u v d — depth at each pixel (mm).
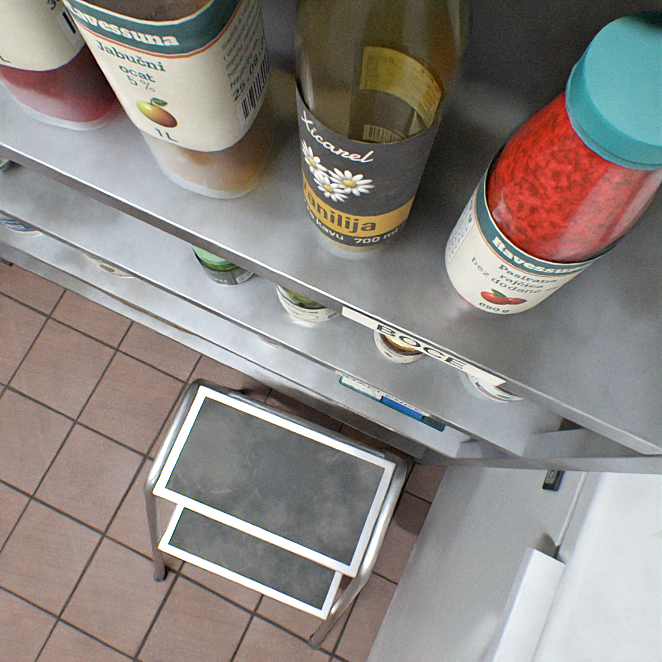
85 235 696
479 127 420
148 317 1383
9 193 708
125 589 1367
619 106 193
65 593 1364
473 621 781
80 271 1042
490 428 648
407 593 1207
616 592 573
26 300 1527
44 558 1381
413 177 292
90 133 416
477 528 947
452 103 424
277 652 1339
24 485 1419
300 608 1148
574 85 203
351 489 977
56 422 1454
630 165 202
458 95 426
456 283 360
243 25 278
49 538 1391
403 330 386
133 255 691
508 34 438
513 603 590
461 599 867
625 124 191
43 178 713
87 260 1047
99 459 1435
